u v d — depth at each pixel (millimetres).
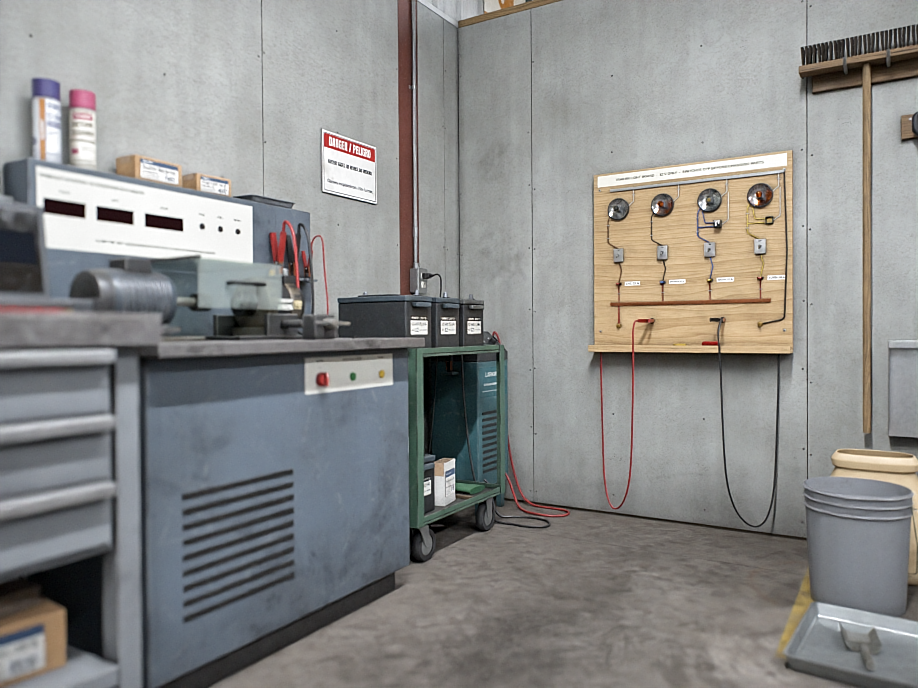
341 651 1927
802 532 2907
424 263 3470
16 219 1552
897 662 1841
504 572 2544
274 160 2634
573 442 3426
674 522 3178
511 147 3579
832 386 2844
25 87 1883
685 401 3147
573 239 3412
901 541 2120
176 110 2277
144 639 1564
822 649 1918
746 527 3020
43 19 1923
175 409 1614
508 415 3608
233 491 1755
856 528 2122
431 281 3522
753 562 2639
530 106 3521
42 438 1255
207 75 2379
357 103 3040
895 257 2727
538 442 3523
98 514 1343
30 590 1389
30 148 1894
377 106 3156
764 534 2983
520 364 3569
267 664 1855
